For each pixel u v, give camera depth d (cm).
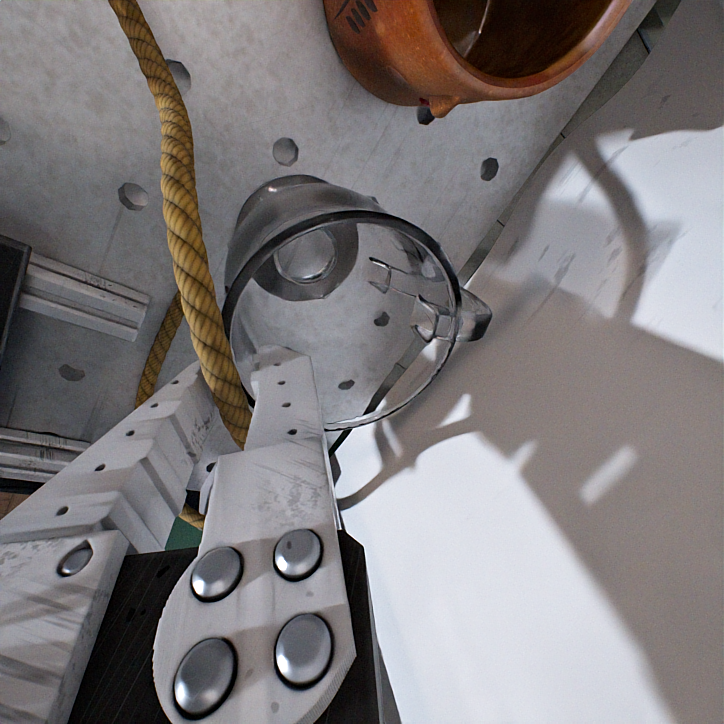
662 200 16.1
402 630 20.1
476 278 24.9
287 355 10.7
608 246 17.7
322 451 5.9
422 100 14.4
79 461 7.7
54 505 6.8
